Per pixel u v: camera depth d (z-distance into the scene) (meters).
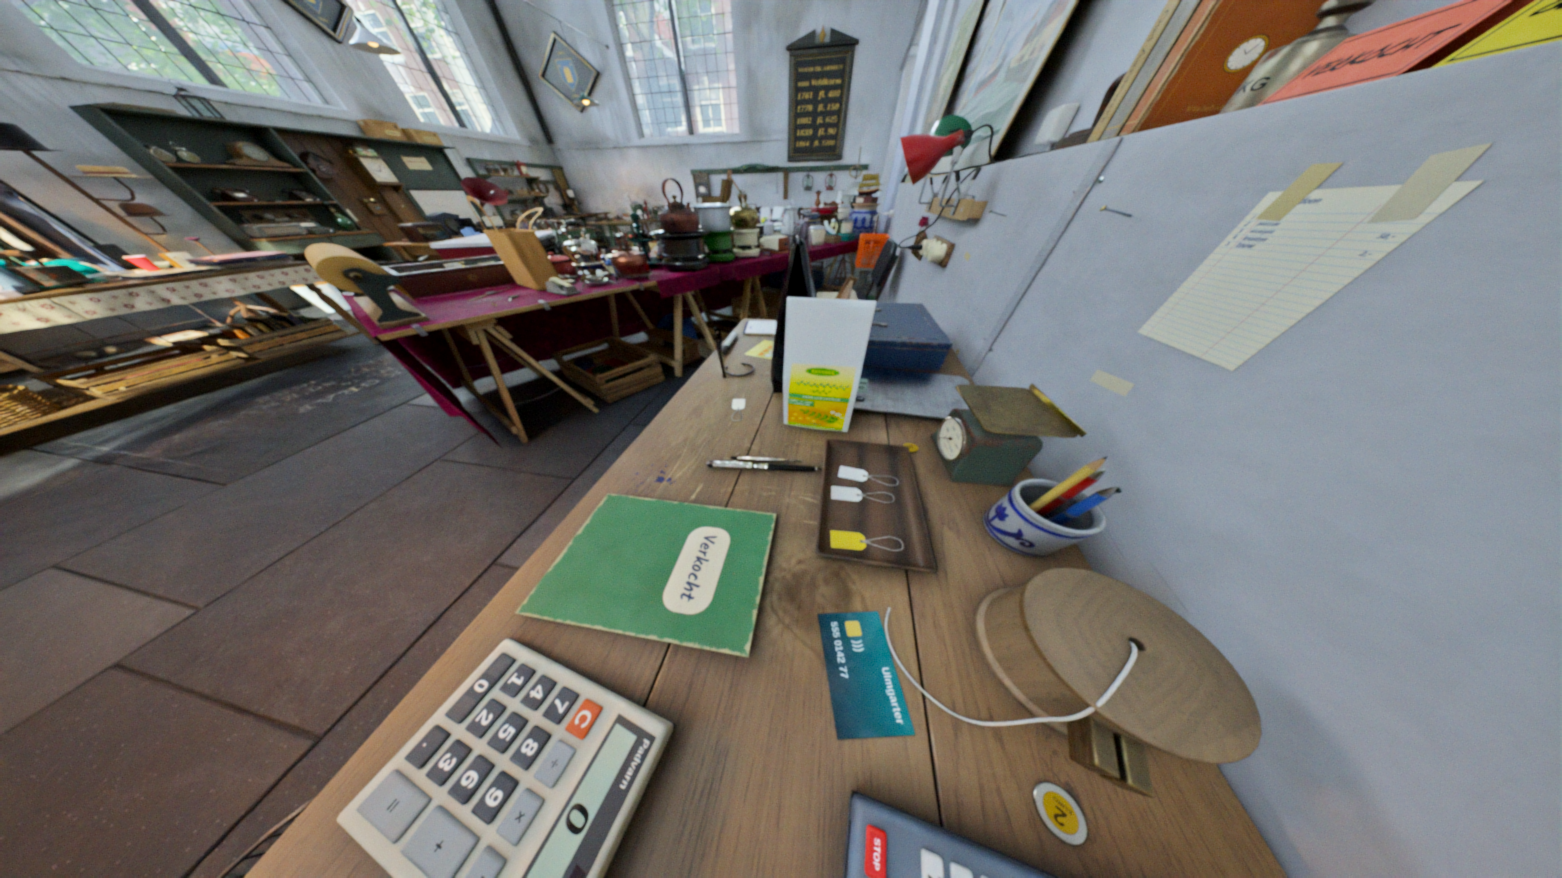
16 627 0.847
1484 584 0.147
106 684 0.744
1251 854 0.181
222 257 1.840
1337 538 0.189
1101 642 0.199
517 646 0.261
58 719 0.694
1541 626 0.134
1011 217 0.632
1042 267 0.509
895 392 0.579
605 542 0.342
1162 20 0.366
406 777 0.202
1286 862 0.189
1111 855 0.181
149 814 0.584
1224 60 0.336
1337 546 0.189
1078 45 0.704
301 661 0.776
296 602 0.891
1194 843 0.184
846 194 3.109
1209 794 0.199
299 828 0.193
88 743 0.662
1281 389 0.222
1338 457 0.193
